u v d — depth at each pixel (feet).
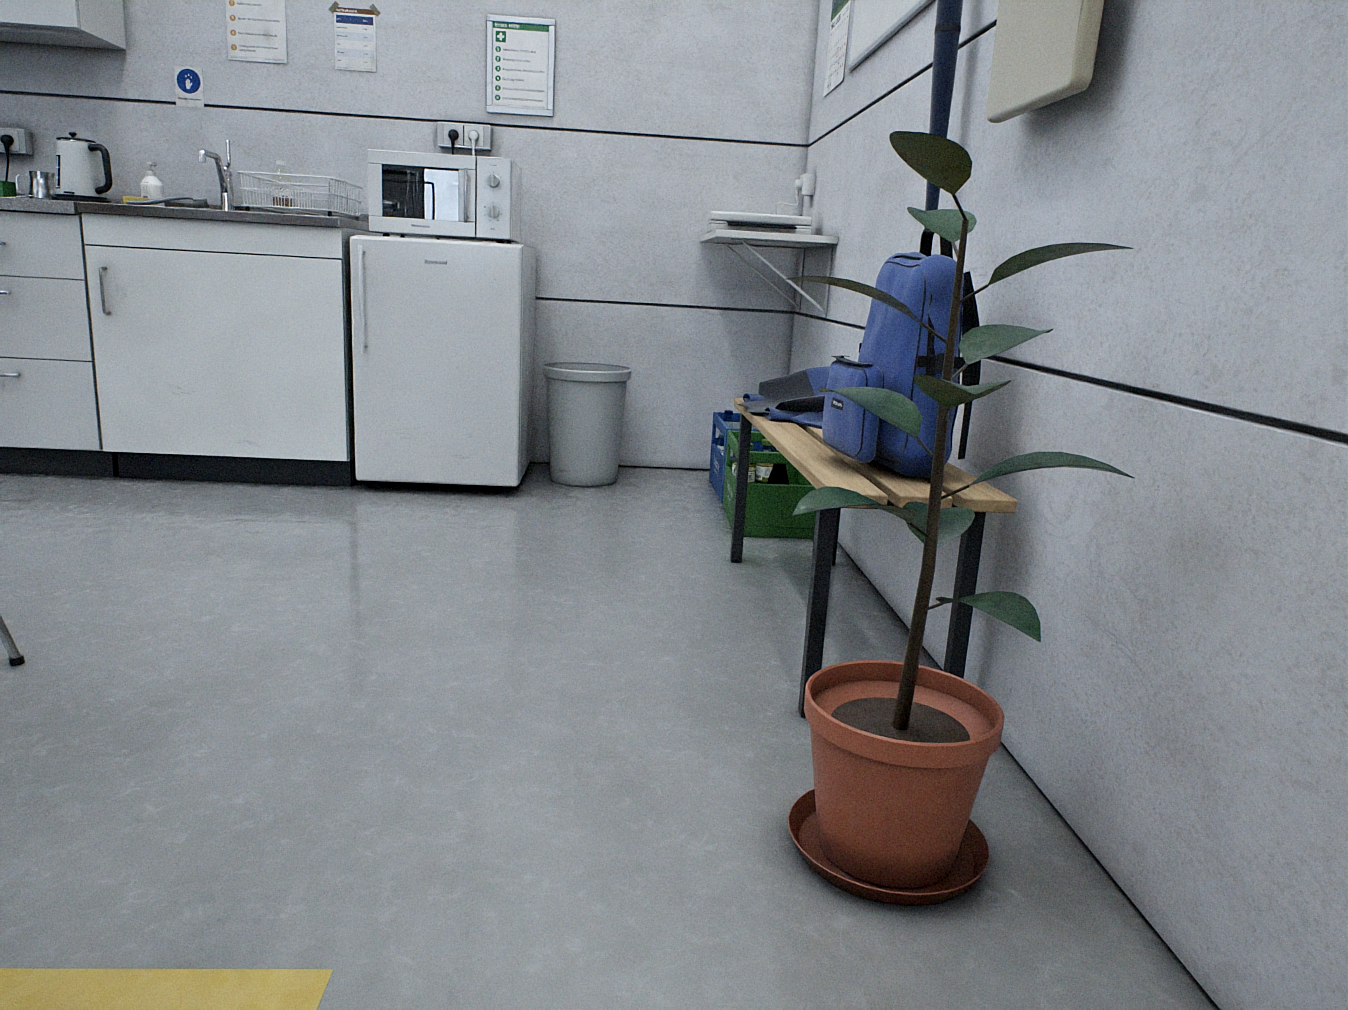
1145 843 4.032
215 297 10.056
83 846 4.127
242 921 3.722
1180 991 3.631
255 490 10.435
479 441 10.563
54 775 4.662
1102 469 3.764
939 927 3.917
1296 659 3.197
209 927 3.678
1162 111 4.118
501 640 6.653
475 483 10.676
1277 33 3.409
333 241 9.997
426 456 10.565
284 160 11.631
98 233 9.834
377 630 6.706
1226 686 3.549
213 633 6.492
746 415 8.094
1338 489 3.041
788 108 11.853
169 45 11.252
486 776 4.876
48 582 7.279
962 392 3.624
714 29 11.584
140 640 6.309
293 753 4.993
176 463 10.670
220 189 11.338
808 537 9.721
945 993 3.552
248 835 4.271
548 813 4.576
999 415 5.724
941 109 6.393
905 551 7.424
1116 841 4.257
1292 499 3.244
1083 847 4.546
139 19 11.167
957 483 5.490
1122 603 4.284
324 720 5.366
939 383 3.561
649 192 11.987
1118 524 4.343
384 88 11.509
